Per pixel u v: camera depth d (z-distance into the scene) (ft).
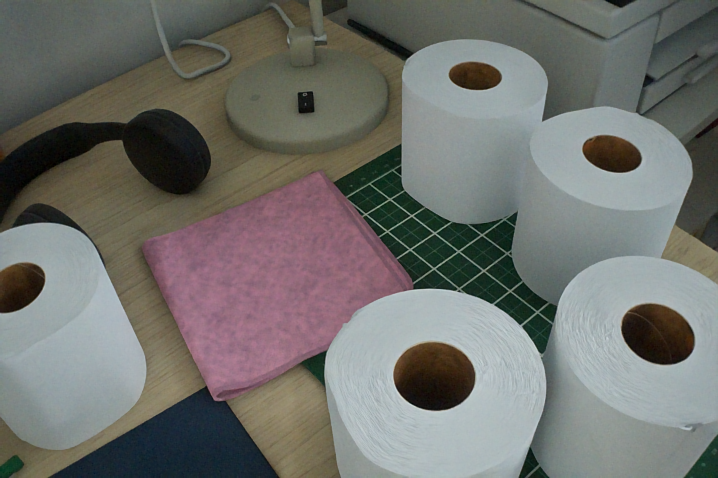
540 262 1.494
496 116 1.488
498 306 1.549
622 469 1.092
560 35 1.886
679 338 1.128
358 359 1.079
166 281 1.613
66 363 1.210
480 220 1.718
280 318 1.521
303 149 1.949
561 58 1.929
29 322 1.170
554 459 1.214
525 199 1.475
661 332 1.163
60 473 1.308
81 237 1.309
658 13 1.910
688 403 0.991
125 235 1.775
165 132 1.693
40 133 2.116
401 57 2.535
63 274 1.245
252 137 1.972
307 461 1.326
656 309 1.134
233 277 1.608
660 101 2.257
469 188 1.639
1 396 1.199
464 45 1.696
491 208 1.693
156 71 2.319
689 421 0.970
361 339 1.105
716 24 2.319
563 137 1.431
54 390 1.228
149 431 1.371
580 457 1.138
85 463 1.323
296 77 2.096
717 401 0.989
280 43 2.395
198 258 1.664
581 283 1.161
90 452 1.351
